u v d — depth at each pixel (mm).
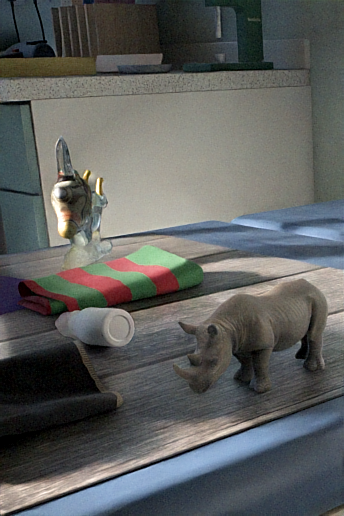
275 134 1992
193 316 753
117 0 2220
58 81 1626
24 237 1710
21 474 471
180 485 462
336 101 1991
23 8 2788
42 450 500
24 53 2440
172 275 820
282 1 2024
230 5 1932
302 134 2045
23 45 2456
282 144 2013
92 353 664
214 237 1087
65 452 496
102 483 460
